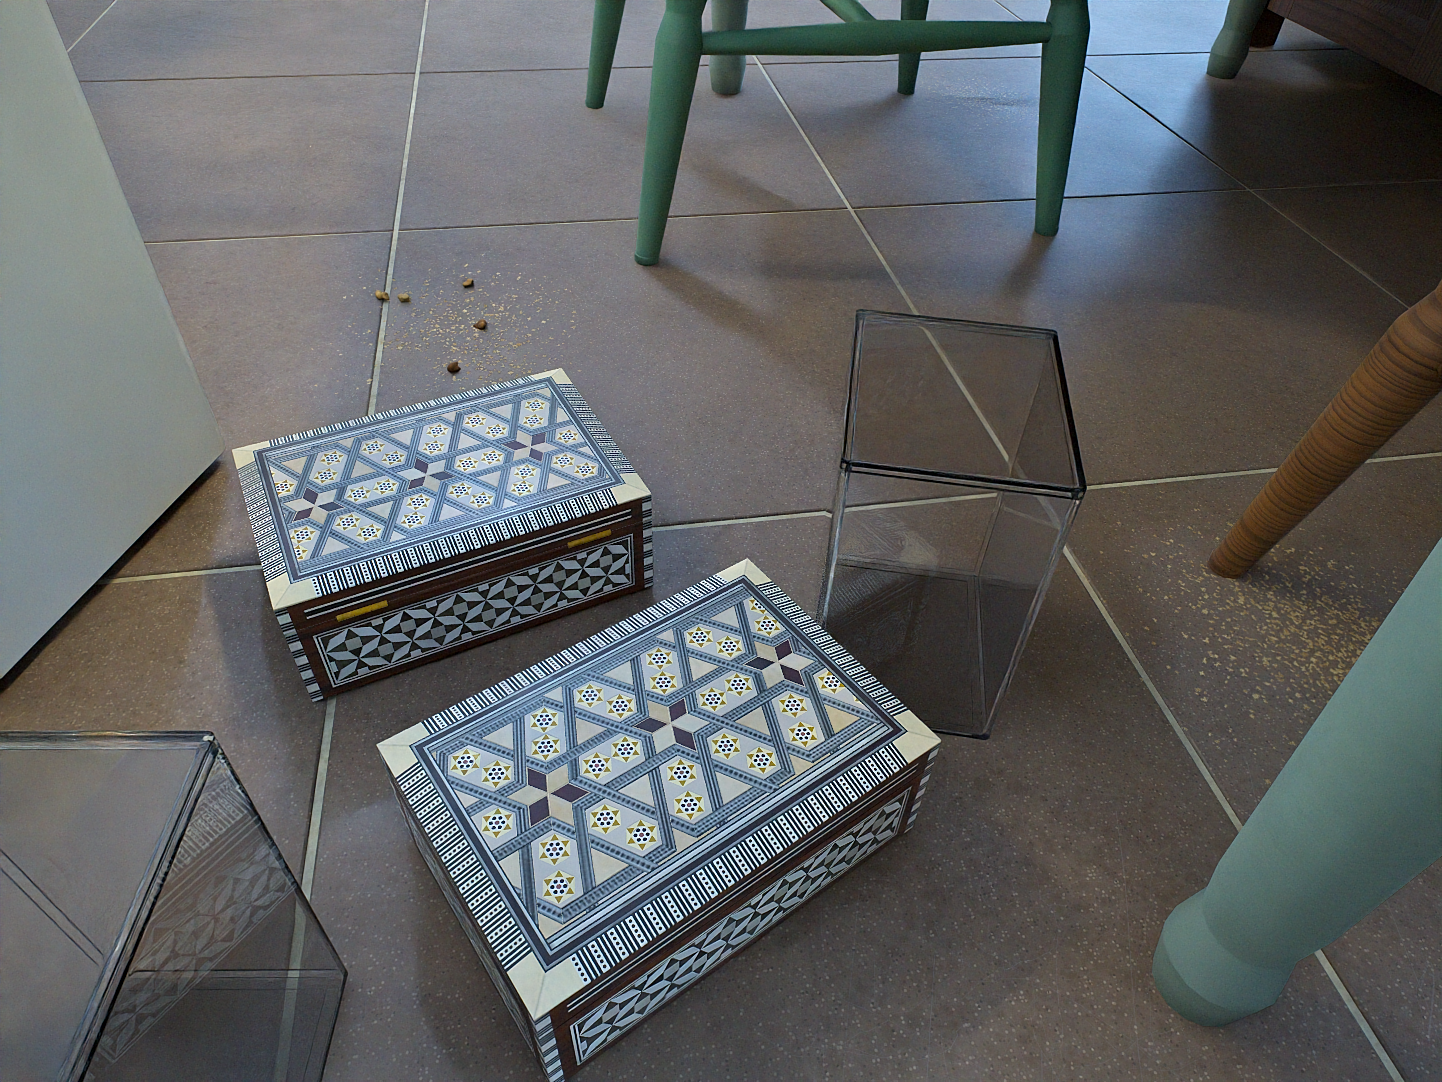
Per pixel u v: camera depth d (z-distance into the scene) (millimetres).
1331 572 611
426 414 573
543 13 1434
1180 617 578
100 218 514
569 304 823
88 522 542
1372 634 573
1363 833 296
